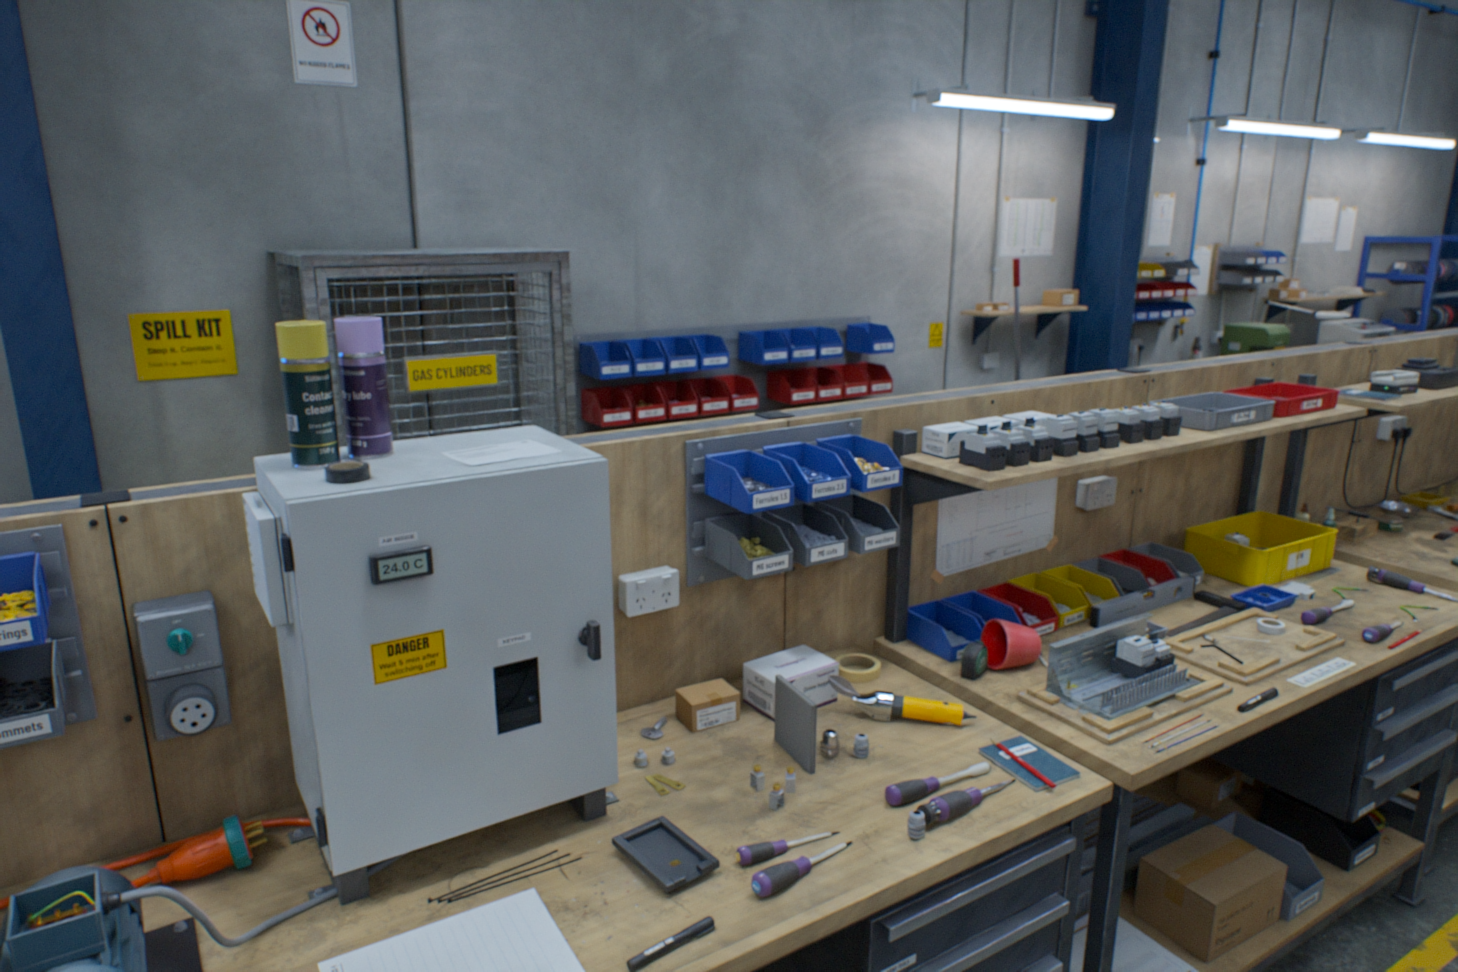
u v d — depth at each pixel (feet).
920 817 5.063
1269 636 7.506
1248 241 21.111
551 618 4.754
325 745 4.292
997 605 7.651
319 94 10.968
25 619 4.040
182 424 10.970
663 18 12.927
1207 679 6.712
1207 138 19.305
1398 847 8.769
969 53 15.829
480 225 12.249
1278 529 9.513
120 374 10.546
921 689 6.741
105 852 4.950
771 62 13.934
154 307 10.576
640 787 5.572
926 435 7.066
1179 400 8.475
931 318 16.673
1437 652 7.978
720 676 6.841
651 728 6.172
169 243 10.519
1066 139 17.452
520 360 12.788
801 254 14.946
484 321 12.548
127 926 3.881
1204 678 6.727
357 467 4.291
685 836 4.991
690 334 14.178
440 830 4.688
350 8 10.942
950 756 5.894
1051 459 6.917
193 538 4.844
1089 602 7.907
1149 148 17.215
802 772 5.723
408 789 4.551
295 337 4.341
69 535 4.559
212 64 10.367
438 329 12.257
